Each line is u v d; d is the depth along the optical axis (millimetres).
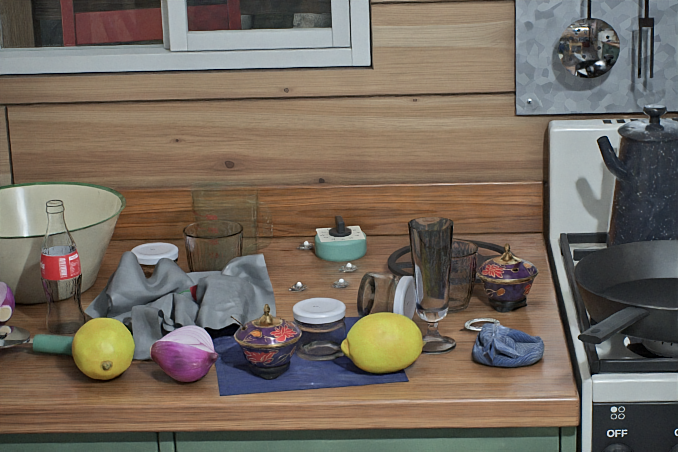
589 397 2074
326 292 2404
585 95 2563
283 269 2502
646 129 2349
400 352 2084
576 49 2480
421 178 2626
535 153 2607
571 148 2532
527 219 2616
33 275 2359
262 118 2608
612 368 2085
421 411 2046
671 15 2521
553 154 2537
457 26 2553
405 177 2627
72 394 2092
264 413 2055
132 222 2644
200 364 2086
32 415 2069
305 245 2582
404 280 2247
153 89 2602
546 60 2549
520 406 2038
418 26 2556
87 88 2606
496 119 2593
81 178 2649
